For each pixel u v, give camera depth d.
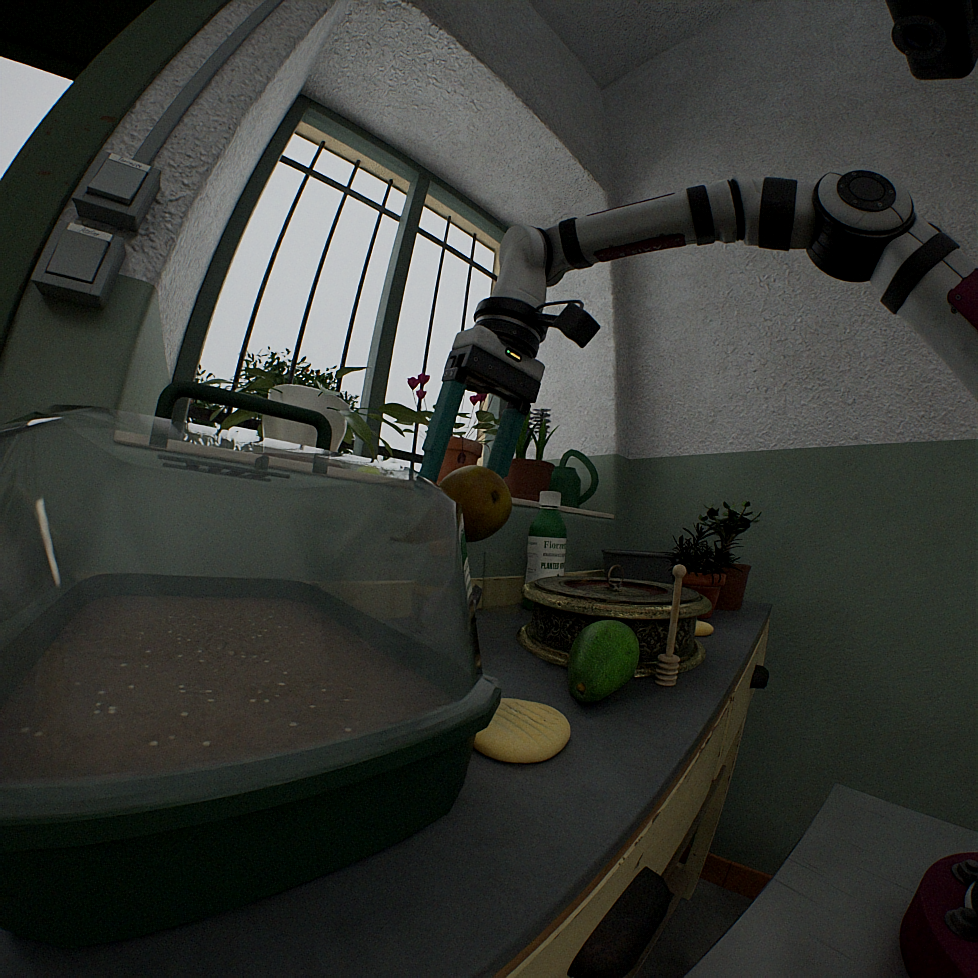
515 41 0.745
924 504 0.484
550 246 0.296
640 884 0.133
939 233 0.116
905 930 0.088
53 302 0.205
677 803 0.180
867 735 0.484
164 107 0.235
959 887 0.084
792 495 0.698
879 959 0.083
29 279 0.183
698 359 0.895
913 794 0.377
